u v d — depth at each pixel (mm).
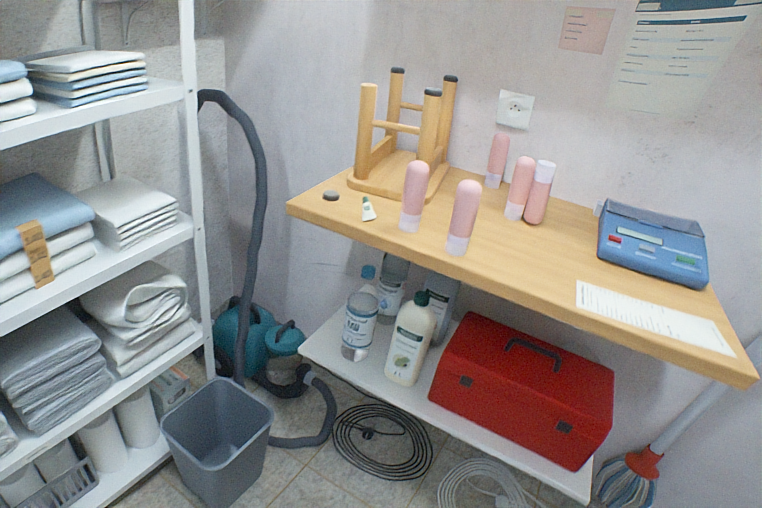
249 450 1064
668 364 833
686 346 475
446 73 986
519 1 805
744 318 727
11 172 1021
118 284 1044
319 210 844
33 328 886
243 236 1733
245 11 1322
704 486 875
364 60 1123
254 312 1510
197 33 1333
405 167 994
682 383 828
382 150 1014
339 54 1166
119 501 1144
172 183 1463
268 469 1257
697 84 657
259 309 1591
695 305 546
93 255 875
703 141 677
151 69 1250
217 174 1618
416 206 735
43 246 770
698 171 695
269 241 1642
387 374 1034
